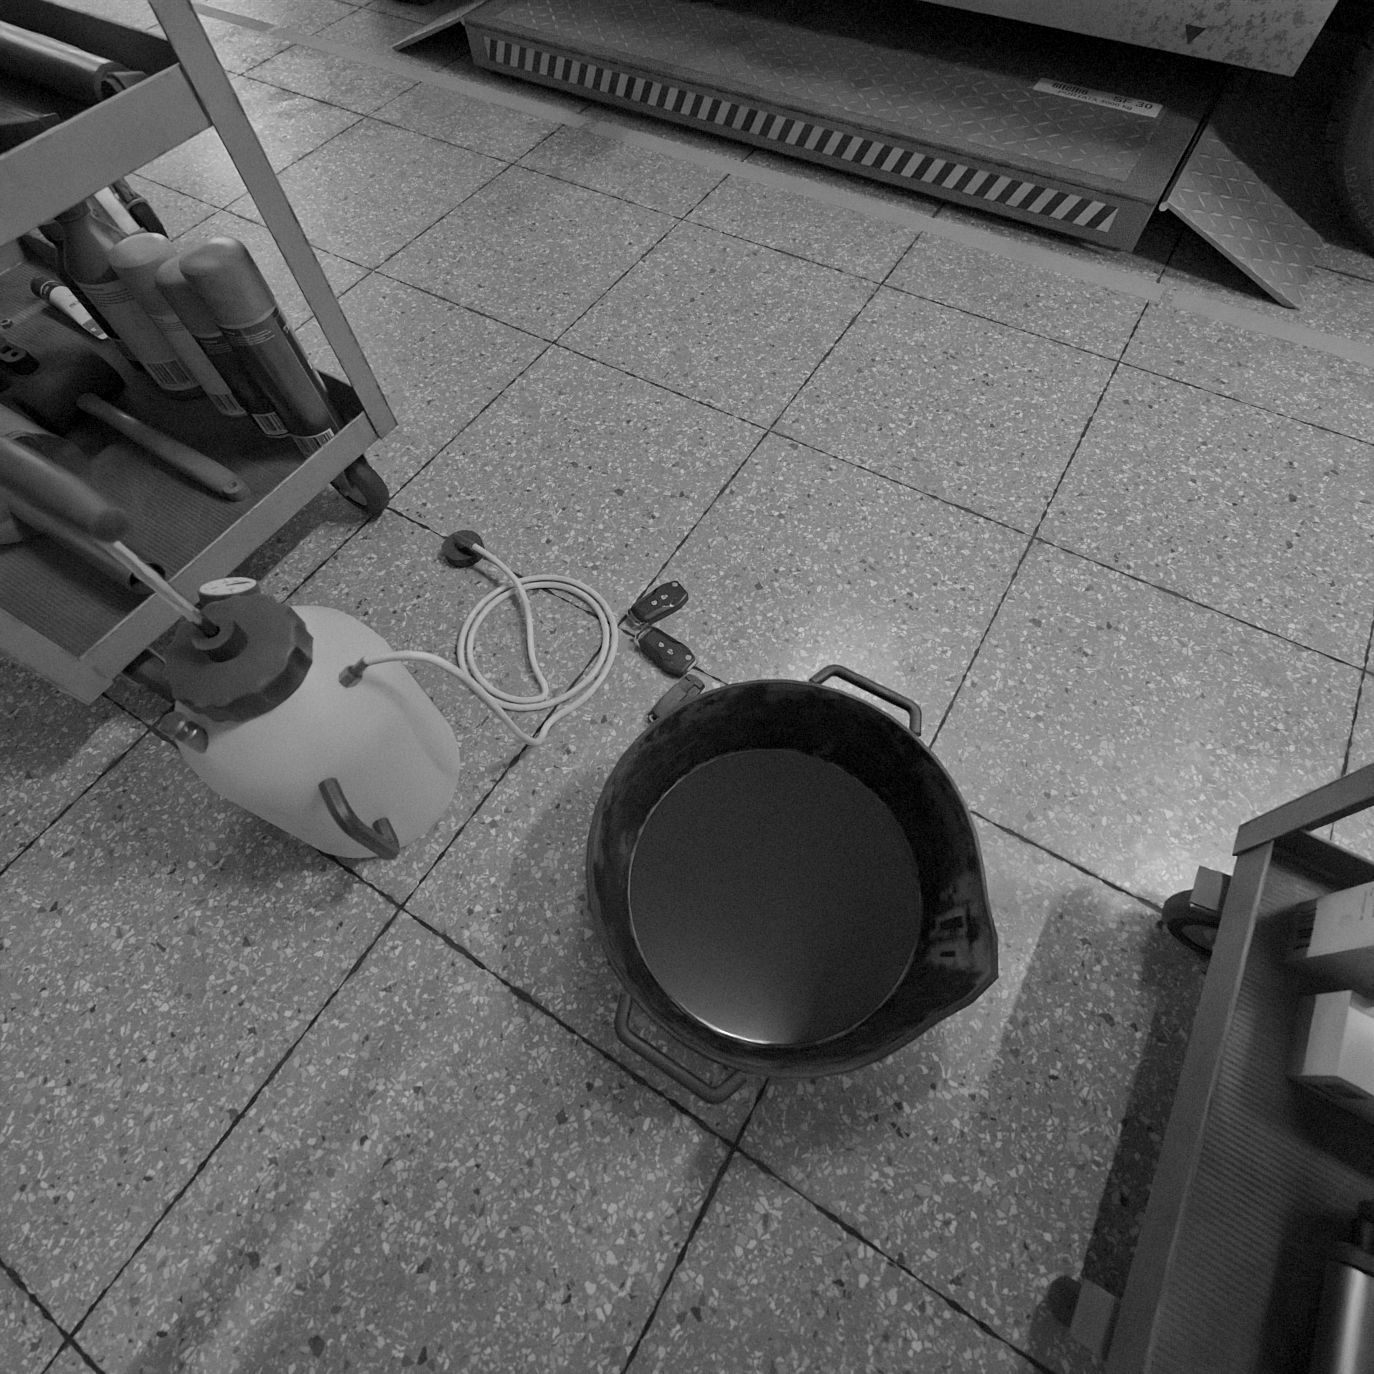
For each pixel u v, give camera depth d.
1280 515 0.976
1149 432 1.056
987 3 1.243
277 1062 0.691
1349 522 0.968
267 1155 0.655
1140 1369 0.445
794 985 0.707
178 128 0.587
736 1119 0.659
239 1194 0.641
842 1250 0.612
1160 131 1.255
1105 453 1.039
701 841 0.778
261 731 0.581
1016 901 0.744
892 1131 0.651
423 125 1.540
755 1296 0.599
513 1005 0.710
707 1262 0.610
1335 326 1.157
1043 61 1.386
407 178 1.441
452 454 1.071
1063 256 1.262
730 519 0.998
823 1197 0.629
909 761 0.716
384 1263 0.615
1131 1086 0.663
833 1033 0.686
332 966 0.731
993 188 1.263
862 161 1.342
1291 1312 0.483
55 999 0.723
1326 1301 0.437
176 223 1.385
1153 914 0.735
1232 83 1.333
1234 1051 0.557
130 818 0.812
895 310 1.205
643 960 0.720
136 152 0.570
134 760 0.846
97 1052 0.699
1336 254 1.246
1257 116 1.323
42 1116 0.674
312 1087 0.680
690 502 1.015
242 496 0.854
